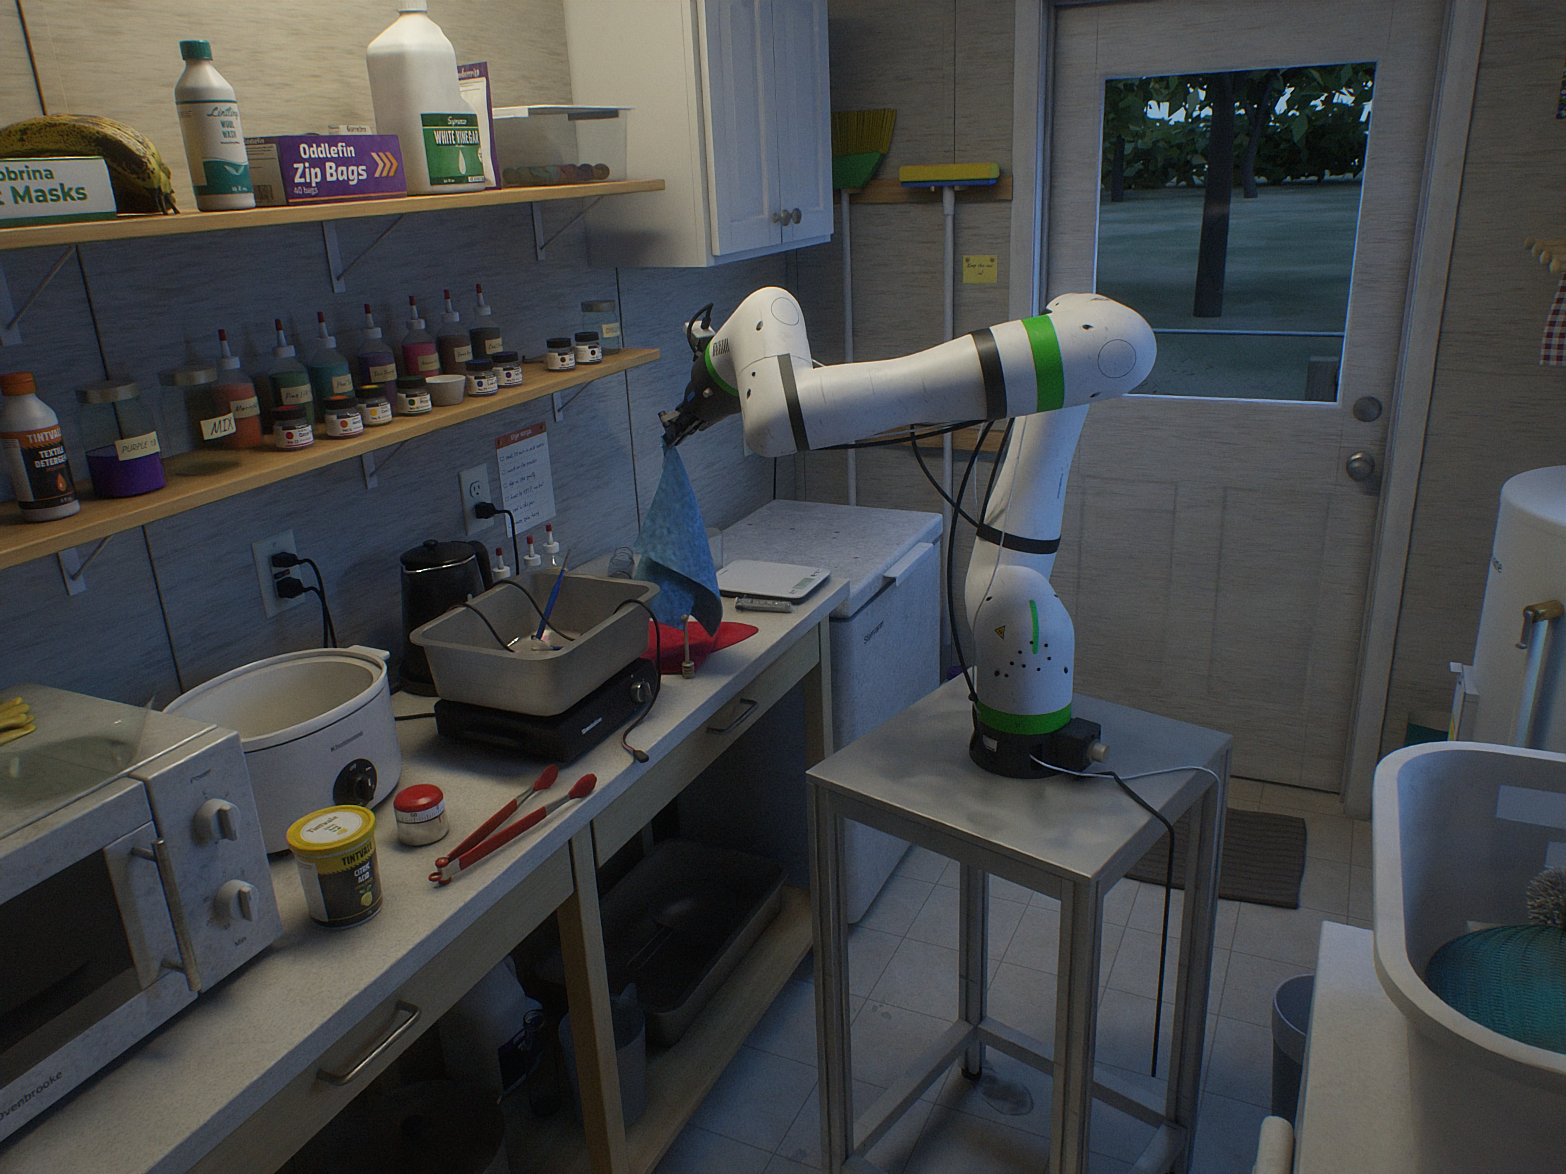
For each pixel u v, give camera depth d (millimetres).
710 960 2285
